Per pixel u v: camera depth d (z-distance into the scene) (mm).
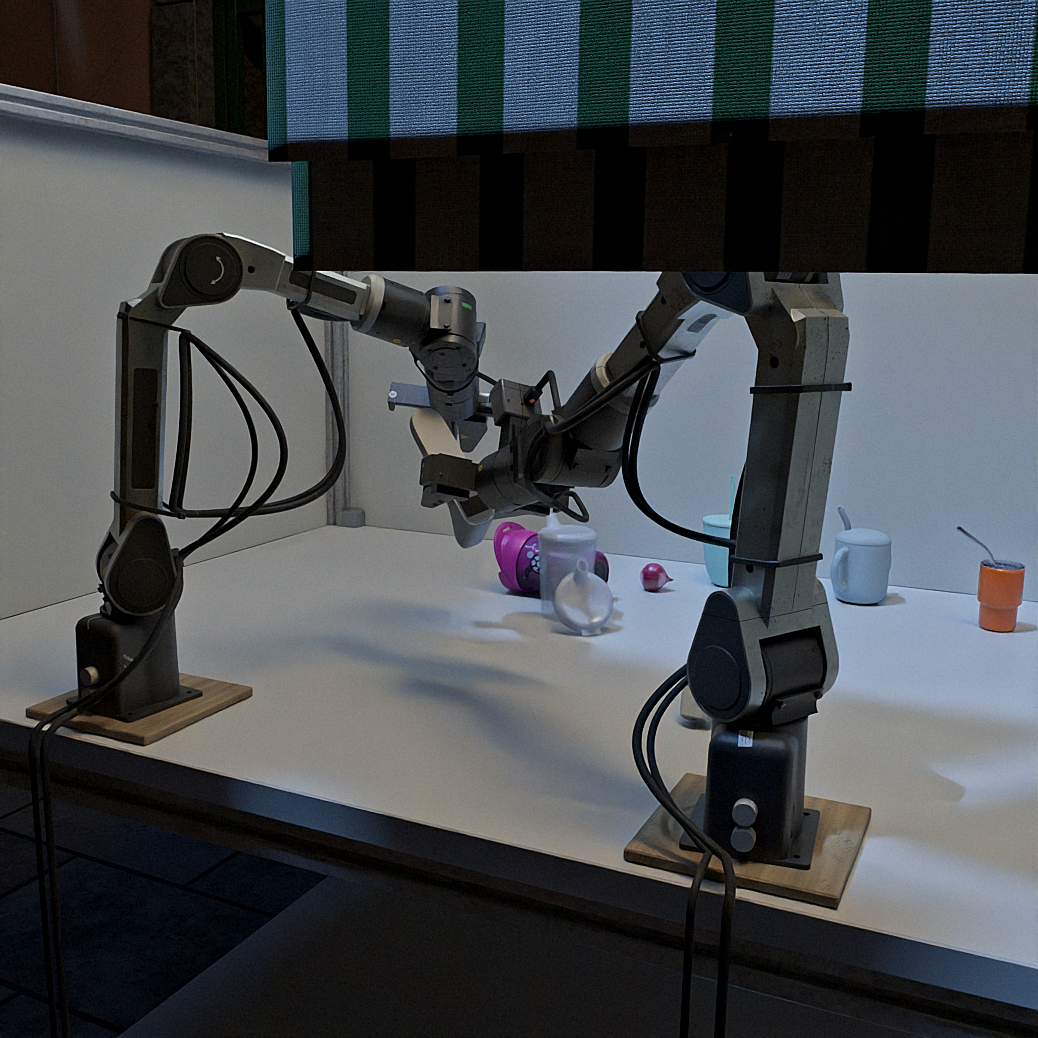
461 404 1204
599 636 1310
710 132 228
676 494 1690
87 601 1426
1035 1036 678
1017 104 202
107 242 1433
